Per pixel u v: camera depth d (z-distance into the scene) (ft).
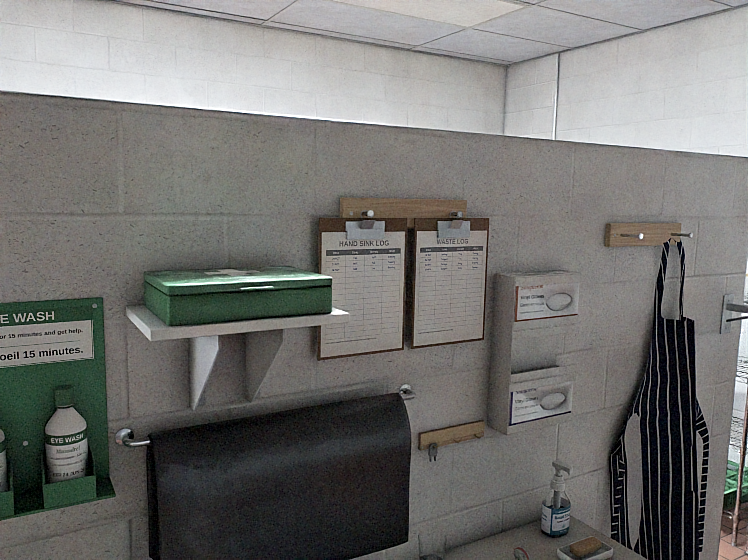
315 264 4.523
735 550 10.890
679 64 13.122
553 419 5.623
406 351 5.027
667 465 6.695
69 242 3.696
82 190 3.697
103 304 3.834
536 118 16.724
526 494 5.940
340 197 4.557
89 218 3.735
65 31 12.078
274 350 3.843
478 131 17.397
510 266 5.475
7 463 3.660
